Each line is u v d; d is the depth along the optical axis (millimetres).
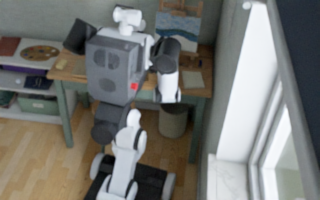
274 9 493
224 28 2132
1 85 2838
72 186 2580
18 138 2896
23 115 2986
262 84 1404
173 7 2377
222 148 1677
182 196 2558
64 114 2600
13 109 3028
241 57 1335
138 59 1585
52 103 2898
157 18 2401
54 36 2844
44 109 2956
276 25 461
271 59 1324
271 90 1418
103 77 1557
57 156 2777
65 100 2535
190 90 2283
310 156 298
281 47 423
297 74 372
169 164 2767
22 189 2543
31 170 2668
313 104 317
